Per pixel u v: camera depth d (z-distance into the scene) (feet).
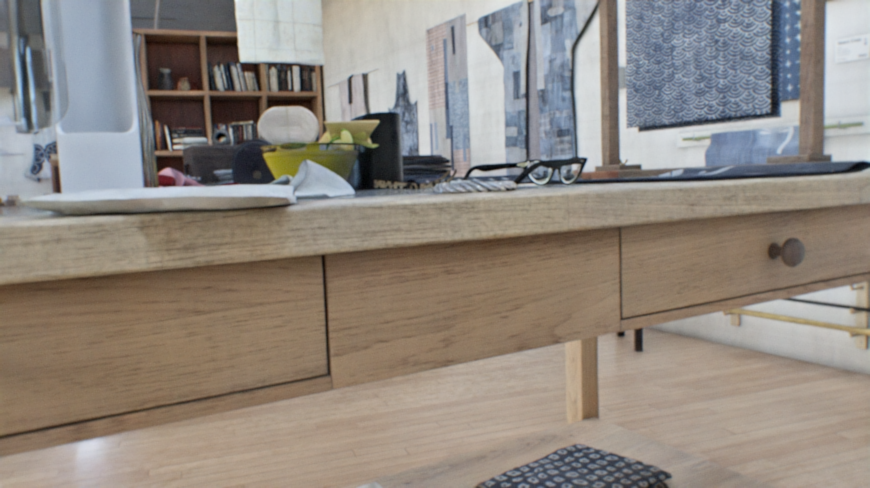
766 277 2.628
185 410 1.545
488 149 15.348
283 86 22.826
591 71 12.409
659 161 11.249
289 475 6.322
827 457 6.257
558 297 2.093
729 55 4.068
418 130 17.978
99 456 6.957
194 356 1.547
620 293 2.239
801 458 6.257
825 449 6.435
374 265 1.766
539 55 13.278
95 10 1.988
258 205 1.422
